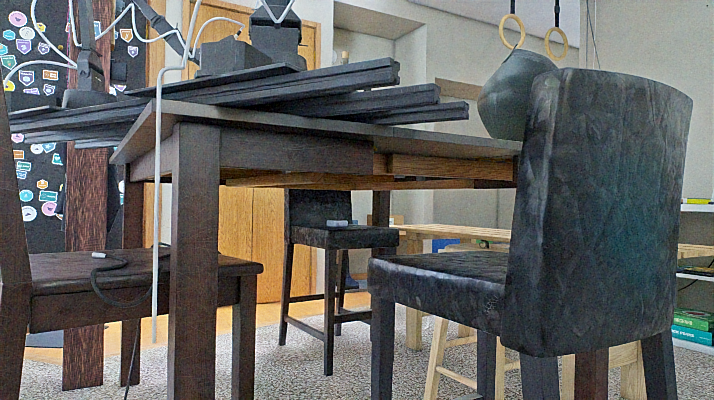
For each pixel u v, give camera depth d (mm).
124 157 1568
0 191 696
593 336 702
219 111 769
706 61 2753
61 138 1290
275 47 884
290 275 2355
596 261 696
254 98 711
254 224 3271
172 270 818
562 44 4867
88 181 1814
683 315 2532
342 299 2551
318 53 3488
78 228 1798
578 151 666
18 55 2607
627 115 702
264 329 2674
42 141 1347
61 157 1892
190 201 795
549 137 658
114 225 2844
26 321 718
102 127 1184
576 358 1446
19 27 2609
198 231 802
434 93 715
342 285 2539
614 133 693
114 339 2430
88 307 782
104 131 1179
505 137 1429
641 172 736
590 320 698
